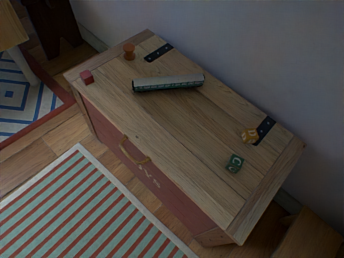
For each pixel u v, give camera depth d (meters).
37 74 1.378
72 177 1.081
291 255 0.822
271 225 1.074
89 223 0.987
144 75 0.836
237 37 0.732
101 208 1.024
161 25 0.955
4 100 1.258
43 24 1.273
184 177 0.650
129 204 1.047
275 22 0.619
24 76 1.359
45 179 1.063
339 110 0.643
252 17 0.656
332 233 0.879
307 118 0.733
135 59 0.874
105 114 0.731
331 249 0.847
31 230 0.948
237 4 0.663
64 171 1.092
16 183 1.044
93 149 1.173
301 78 0.665
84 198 1.037
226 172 0.672
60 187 1.051
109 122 0.799
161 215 1.043
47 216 0.982
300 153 0.736
